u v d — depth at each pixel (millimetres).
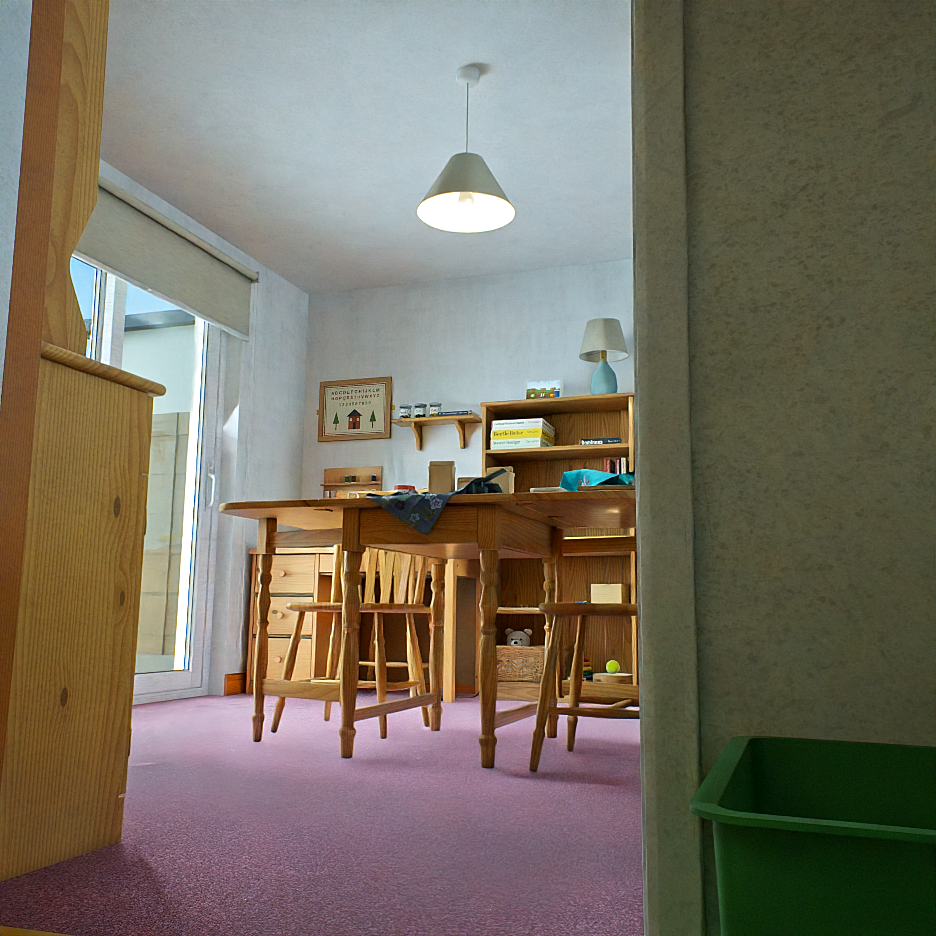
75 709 1644
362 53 3253
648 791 903
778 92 973
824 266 931
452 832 1826
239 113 3655
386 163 4033
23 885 1467
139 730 3334
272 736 3194
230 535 4847
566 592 4874
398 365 5433
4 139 1370
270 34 3159
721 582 919
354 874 1529
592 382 4794
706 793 583
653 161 991
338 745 2993
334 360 5580
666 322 960
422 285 5458
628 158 3964
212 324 4718
